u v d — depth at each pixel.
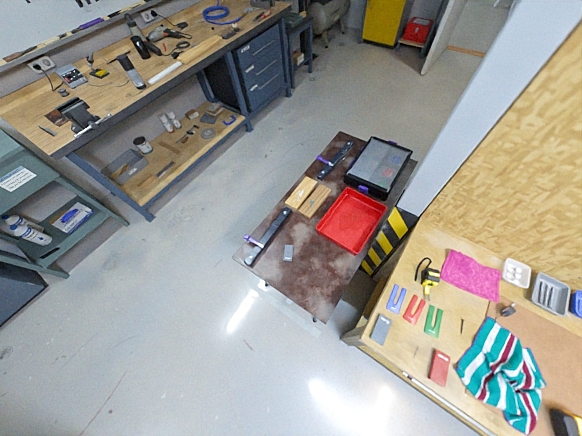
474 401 0.667
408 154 1.396
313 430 1.313
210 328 1.609
